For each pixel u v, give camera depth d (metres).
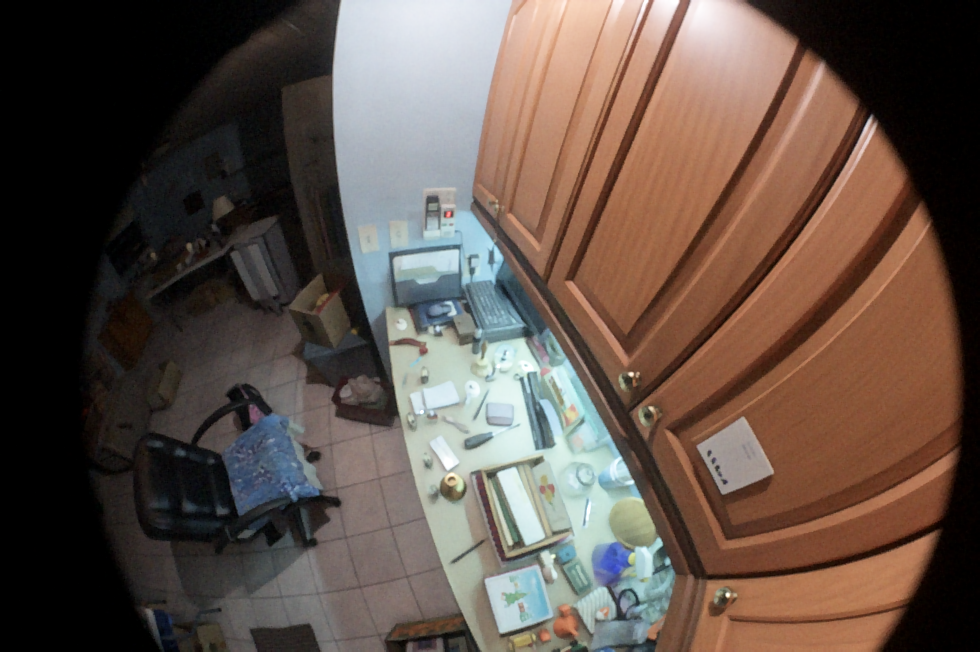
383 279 0.924
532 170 0.411
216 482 0.545
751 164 0.112
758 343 0.171
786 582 0.127
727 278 0.183
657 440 0.321
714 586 0.223
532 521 0.656
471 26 0.224
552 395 0.889
